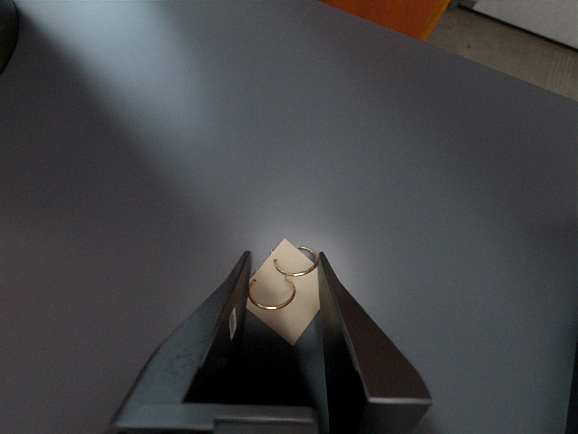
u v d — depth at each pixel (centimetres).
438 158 16.6
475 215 15.5
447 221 15.4
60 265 14.0
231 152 16.3
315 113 17.4
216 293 9.6
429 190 15.9
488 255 14.8
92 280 13.8
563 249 15.1
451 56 19.2
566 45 137.9
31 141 16.1
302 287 13.6
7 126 16.4
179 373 6.5
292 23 19.7
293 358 13.0
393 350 7.3
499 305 14.0
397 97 18.0
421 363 13.1
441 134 17.2
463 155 16.7
